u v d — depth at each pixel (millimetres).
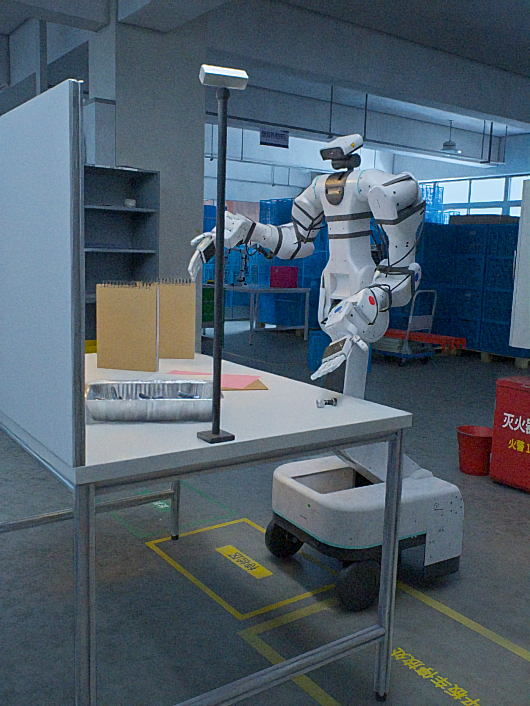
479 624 2230
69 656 1985
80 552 1258
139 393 1733
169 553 2676
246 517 3063
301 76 6110
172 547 2731
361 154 13060
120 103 4870
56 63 5931
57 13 4654
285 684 1888
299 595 2380
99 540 2774
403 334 7358
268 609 2280
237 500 3268
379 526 2257
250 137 11532
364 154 13105
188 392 1766
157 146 5083
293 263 9652
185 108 5175
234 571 2544
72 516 2521
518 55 6945
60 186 1180
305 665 1637
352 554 2239
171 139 5142
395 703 1823
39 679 1876
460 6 5643
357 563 2251
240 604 2308
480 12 5766
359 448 2378
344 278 2361
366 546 2241
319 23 5928
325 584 2466
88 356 2448
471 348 8018
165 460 1324
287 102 8922
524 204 3612
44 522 2462
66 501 3185
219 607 2284
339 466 2624
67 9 4662
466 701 1840
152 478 1331
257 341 9057
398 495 1749
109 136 4855
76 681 1315
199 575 2504
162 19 4702
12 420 1555
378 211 2130
